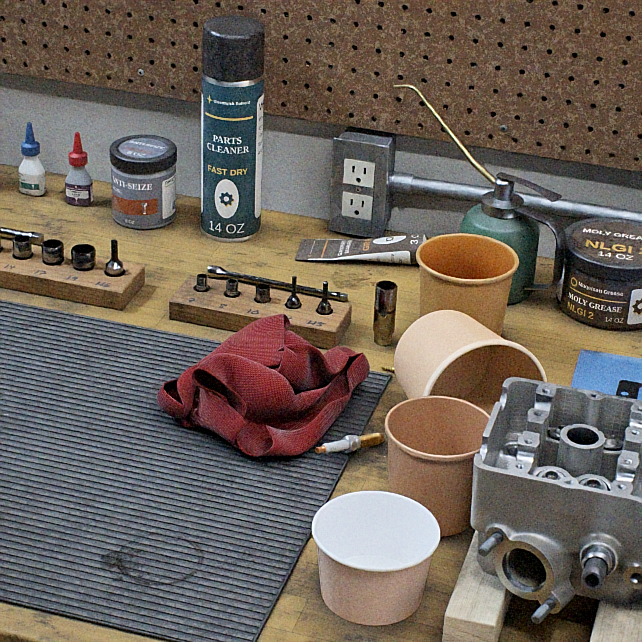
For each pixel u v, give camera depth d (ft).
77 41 5.991
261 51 5.586
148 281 5.606
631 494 3.866
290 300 5.335
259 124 5.714
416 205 5.982
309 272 5.707
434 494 4.353
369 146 5.749
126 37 5.924
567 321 5.481
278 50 5.773
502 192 5.457
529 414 4.125
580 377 5.175
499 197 5.470
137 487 4.565
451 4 5.508
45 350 5.167
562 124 5.593
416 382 4.705
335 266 5.753
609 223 5.593
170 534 4.383
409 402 4.501
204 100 5.666
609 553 3.870
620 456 3.980
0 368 5.071
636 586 3.924
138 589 4.182
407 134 5.779
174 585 4.202
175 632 4.051
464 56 5.581
